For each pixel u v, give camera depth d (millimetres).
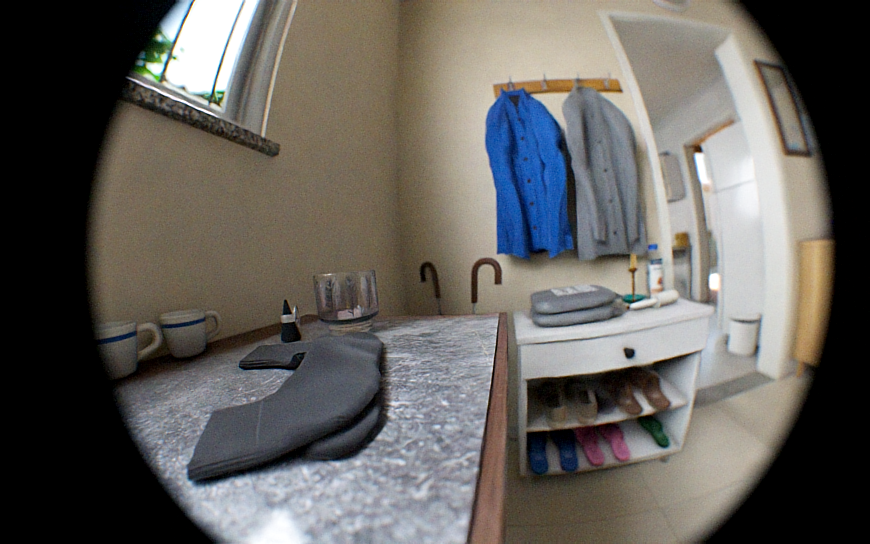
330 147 585
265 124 366
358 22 664
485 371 180
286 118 419
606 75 865
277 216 412
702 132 1906
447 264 1016
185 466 53
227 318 284
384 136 923
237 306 306
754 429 496
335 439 91
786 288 667
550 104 924
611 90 852
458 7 993
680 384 620
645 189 852
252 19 303
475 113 986
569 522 481
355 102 699
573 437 782
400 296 984
